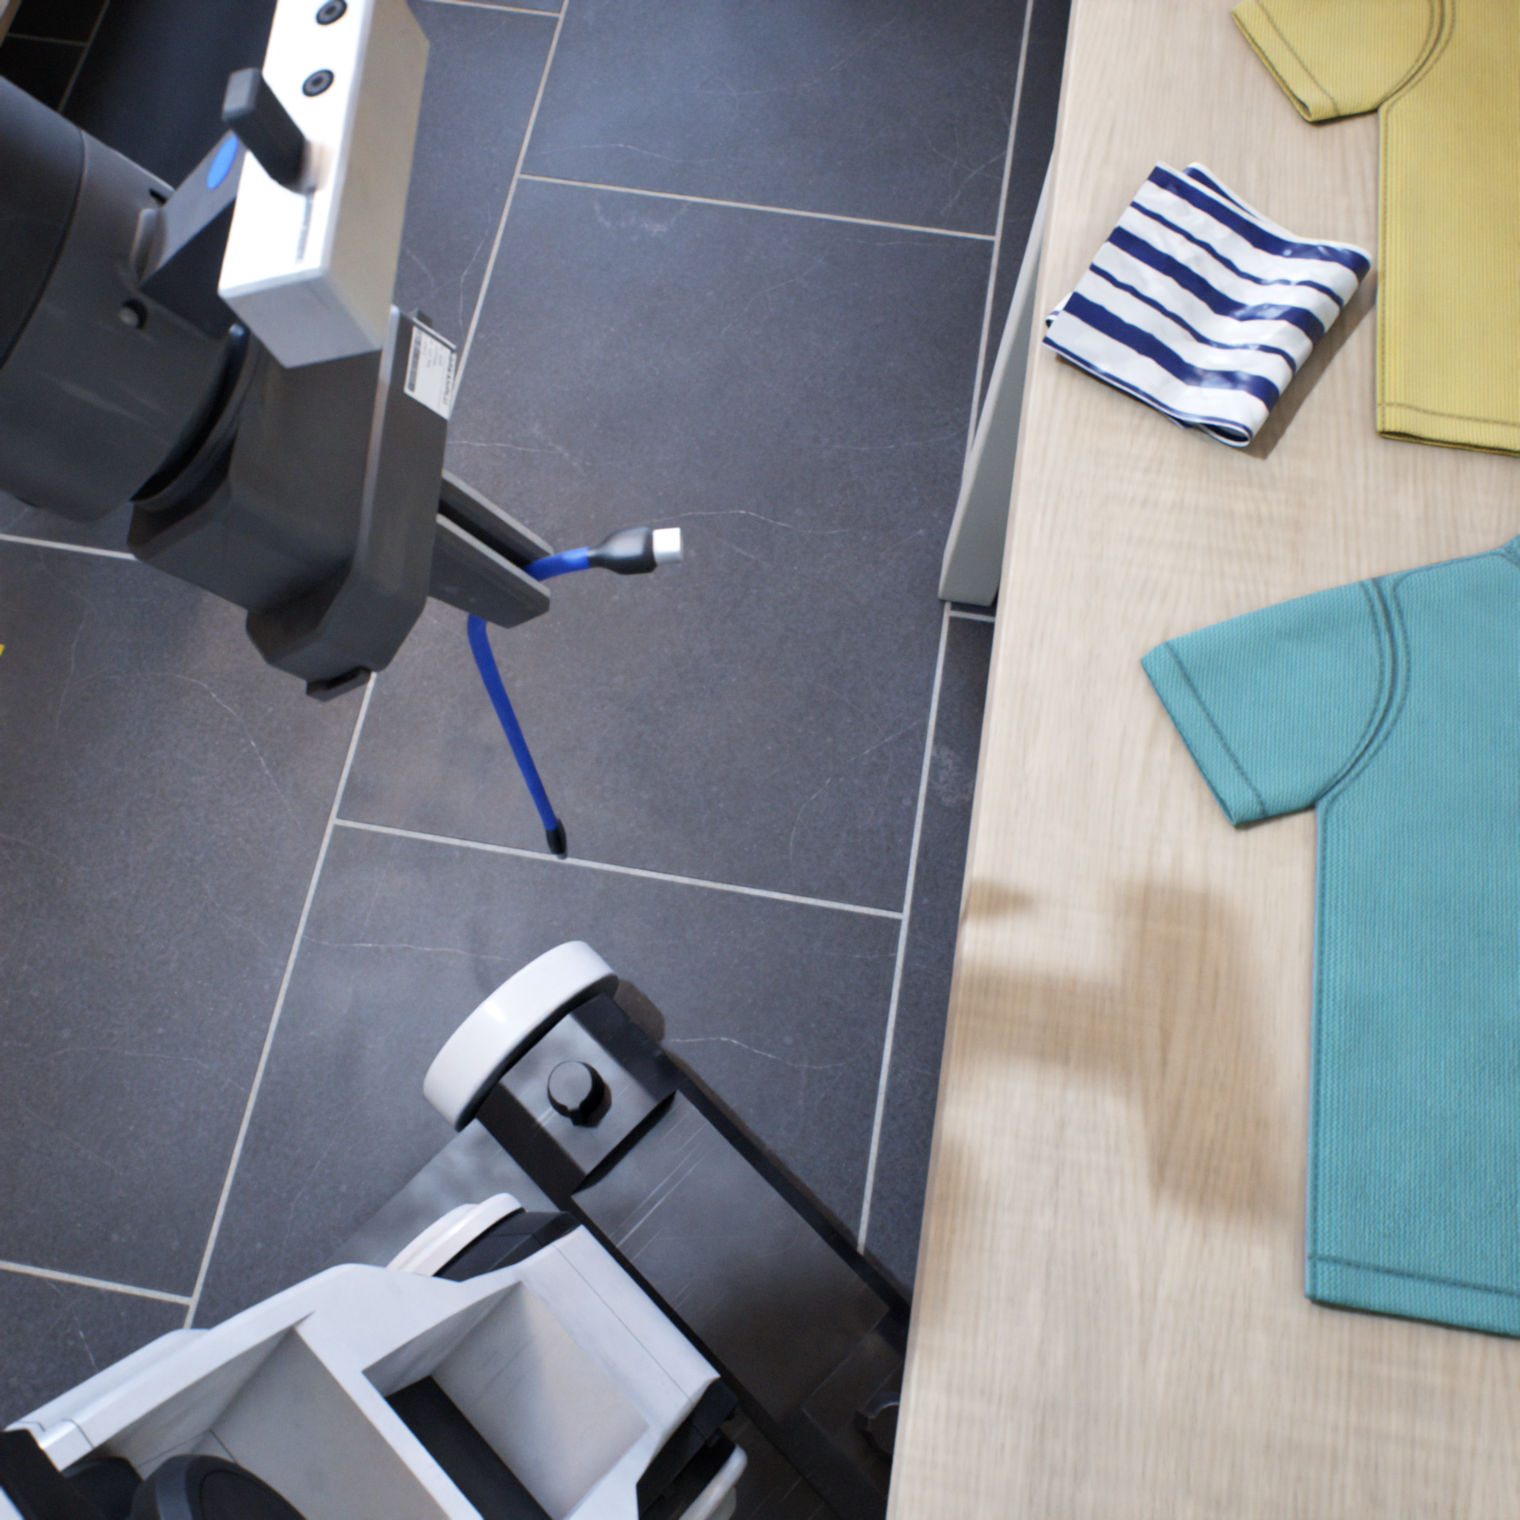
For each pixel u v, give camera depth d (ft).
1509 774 2.037
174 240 1.047
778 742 4.902
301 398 1.253
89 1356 4.235
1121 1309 1.806
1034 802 2.046
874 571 5.130
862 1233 4.339
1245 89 2.505
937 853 4.756
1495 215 2.385
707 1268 3.712
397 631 1.295
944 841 4.771
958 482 5.256
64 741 4.931
